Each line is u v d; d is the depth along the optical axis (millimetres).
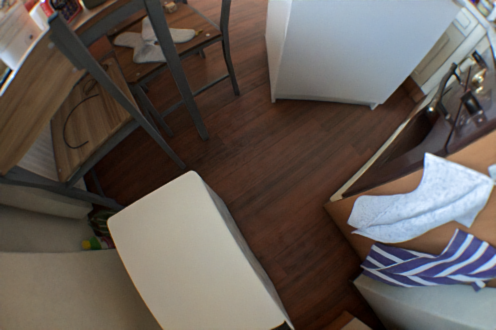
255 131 956
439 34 384
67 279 314
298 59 681
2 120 121
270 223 841
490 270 124
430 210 239
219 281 357
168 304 335
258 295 349
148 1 260
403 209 293
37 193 380
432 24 360
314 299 740
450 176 213
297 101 1009
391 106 1031
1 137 133
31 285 179
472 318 118
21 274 167
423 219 261
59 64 185
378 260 522
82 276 382
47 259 283
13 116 141
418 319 307
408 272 341
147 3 263
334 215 805
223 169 903
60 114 507
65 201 526
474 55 261
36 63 138
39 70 150
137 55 534
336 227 836
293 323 705
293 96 991
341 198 673
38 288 195
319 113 993
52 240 436
